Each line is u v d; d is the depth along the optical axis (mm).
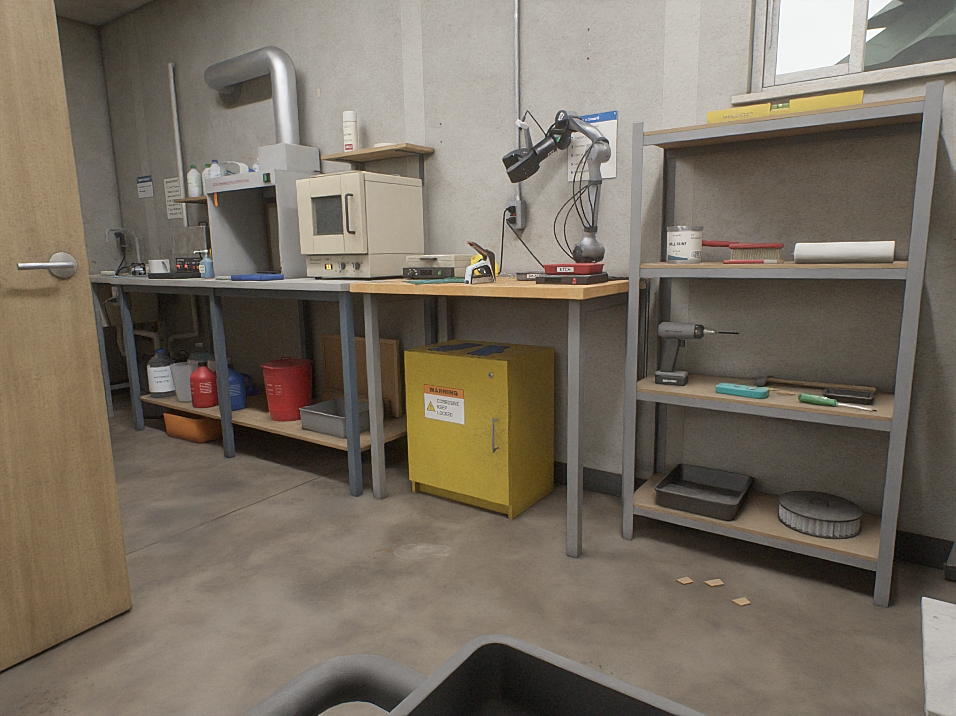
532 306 2608
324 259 2684
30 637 1553
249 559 2056
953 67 1689
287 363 3039
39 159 1485
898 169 1816
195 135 3812
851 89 1852
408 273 2580
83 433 1618
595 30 2272
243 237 3286
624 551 2059
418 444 2515
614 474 2503
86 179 4292
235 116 3558
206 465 2988
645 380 2151
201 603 1802
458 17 2599
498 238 2654
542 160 2346
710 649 1550
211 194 3116
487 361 2249
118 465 3014
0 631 1497
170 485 2736
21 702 1414
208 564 2029
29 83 1455
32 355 1506
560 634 1623
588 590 1829
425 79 2746
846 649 1540
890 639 1575
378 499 2534
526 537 2174
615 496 2516
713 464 2267
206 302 3920
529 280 2263
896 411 1626
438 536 2195
